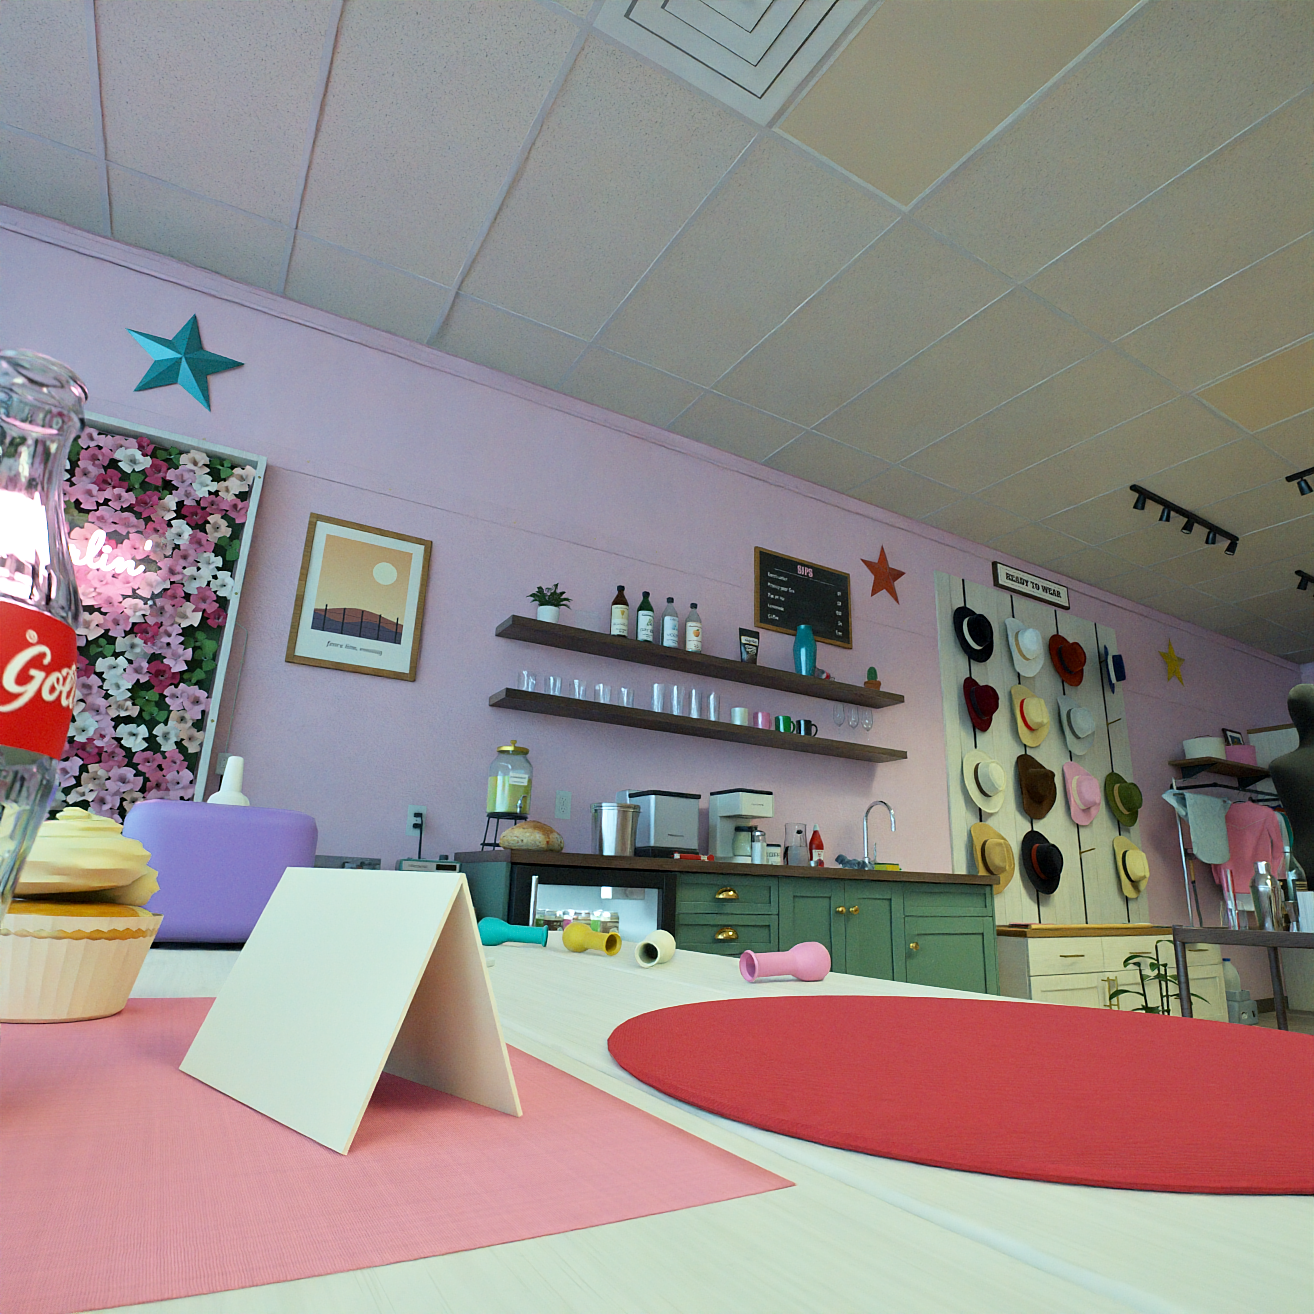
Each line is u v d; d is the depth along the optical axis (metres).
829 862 3.976
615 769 3.484
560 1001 0.381
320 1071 0.172
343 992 0.184
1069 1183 0.151
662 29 2.109
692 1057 0.246
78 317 2.776
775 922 3.031
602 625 3.612
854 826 4.112
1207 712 6.321
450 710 3.168
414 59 2.216
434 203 2.716
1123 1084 0.220
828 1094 0.204
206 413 2.935
